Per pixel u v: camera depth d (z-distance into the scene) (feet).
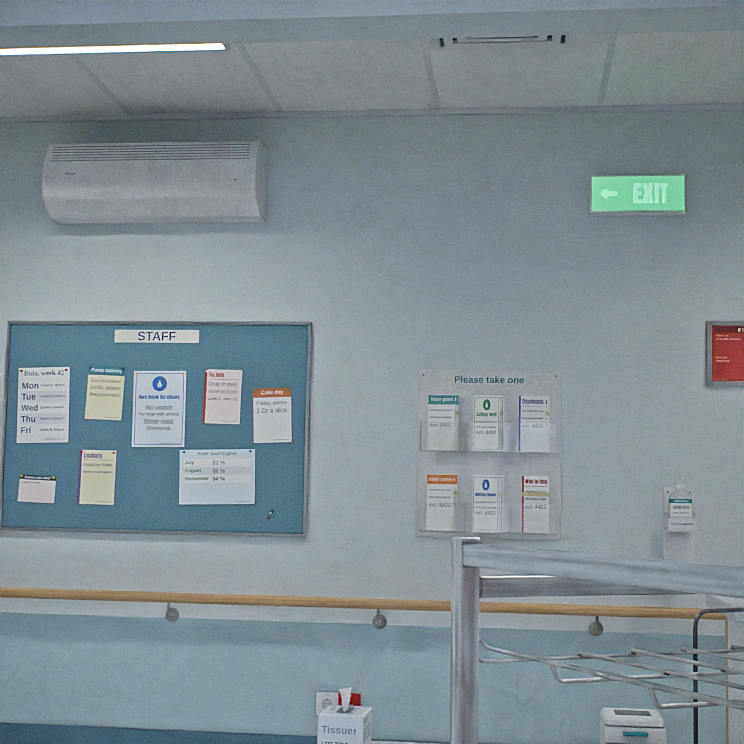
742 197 15.246
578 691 14.878
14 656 15.760
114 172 15.584
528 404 15.218
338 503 15.465
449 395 15.356
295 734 15.233
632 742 7.957
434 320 15.553
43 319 16.178
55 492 15.880
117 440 15.851
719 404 15.027
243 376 15.737
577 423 15.209
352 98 15.436
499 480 15.183
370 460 15.471
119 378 15.928
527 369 15.350
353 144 15.912
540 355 15.348
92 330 16.041
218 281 15.944
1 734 15.631
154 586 15.640
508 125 15.692
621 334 15.254
